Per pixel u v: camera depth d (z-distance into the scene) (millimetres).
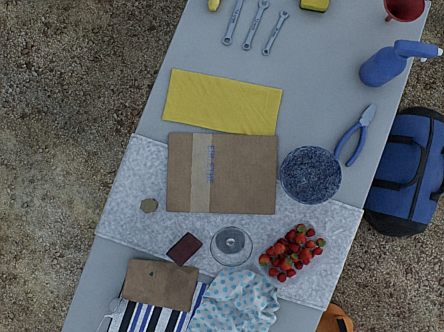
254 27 1070
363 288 1773
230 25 1071
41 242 1788
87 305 1051
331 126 1065
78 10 1826
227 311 1024
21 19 1826
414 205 1565
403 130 1621
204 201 1051
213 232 1052
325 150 977
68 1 1828
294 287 1046
